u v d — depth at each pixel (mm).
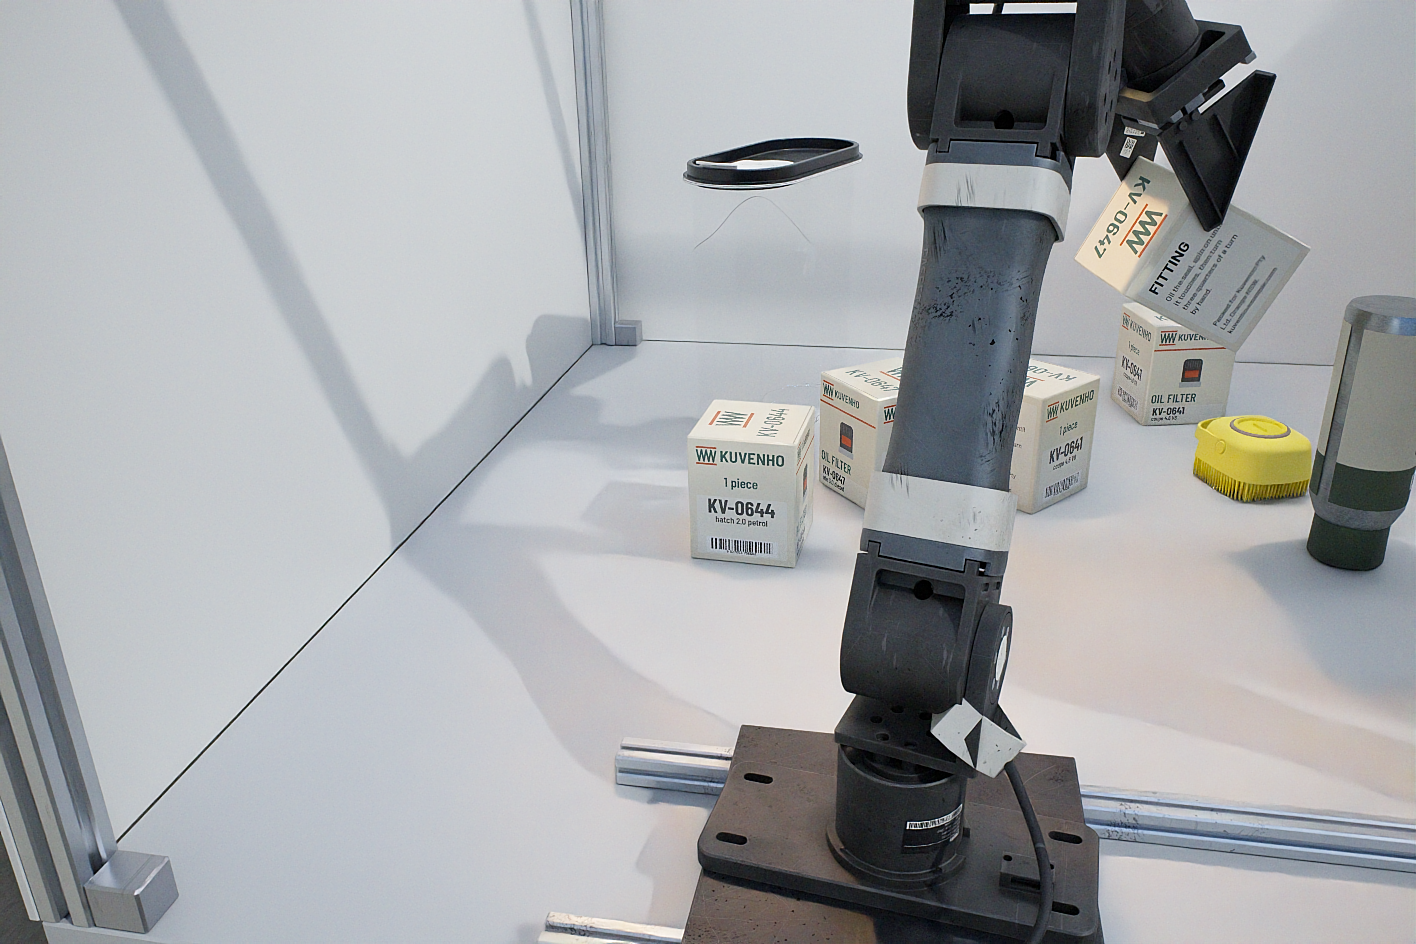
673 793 651
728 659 777
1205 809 603
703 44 1311
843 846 547
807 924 524
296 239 766
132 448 618
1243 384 1264
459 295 1035
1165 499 996
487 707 731
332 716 726
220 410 694
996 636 500
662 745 658
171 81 633
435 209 976
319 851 613
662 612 836
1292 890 573
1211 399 1147
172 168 638
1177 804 605
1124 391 1194
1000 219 508
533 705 732
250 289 717
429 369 982
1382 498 836
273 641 766
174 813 644
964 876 536
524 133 1174
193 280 661
